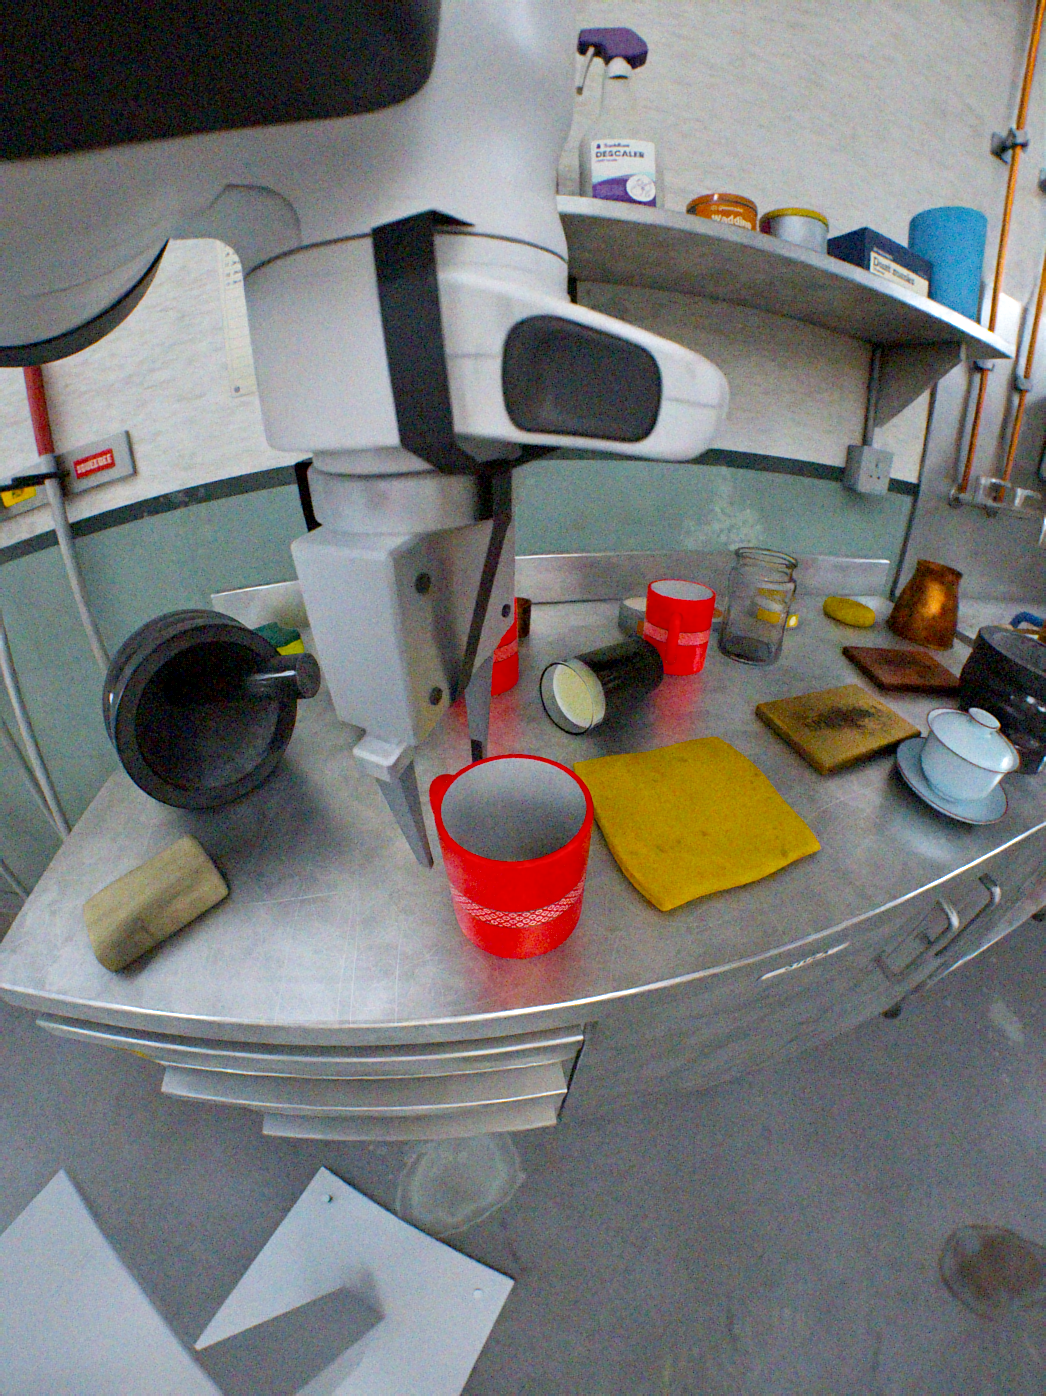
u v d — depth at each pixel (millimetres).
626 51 224
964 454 644
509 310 68
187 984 215
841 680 505
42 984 190
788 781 361
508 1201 605
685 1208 562
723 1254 472
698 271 406
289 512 611
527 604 620
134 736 268
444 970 240
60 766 771
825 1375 269
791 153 359
